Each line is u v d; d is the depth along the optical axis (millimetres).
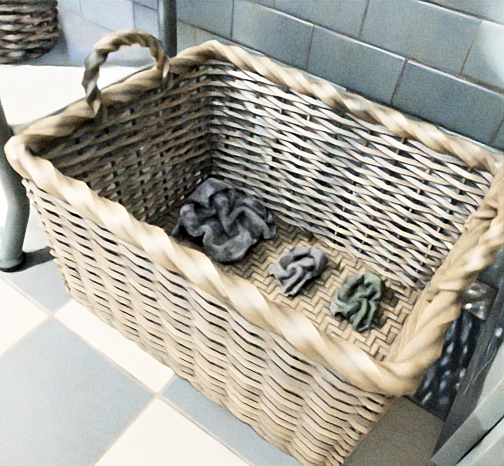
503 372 400
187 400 639
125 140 698
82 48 819
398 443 627
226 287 434
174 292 515
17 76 737
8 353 660
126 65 794
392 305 766
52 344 676
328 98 706
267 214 852
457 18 637
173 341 598
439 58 677
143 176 757
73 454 579
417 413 658
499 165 618
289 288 759
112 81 755
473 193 661
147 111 712
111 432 601
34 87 721
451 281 449
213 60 782
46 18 757
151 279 535
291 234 854
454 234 707
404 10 668
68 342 680
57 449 581
